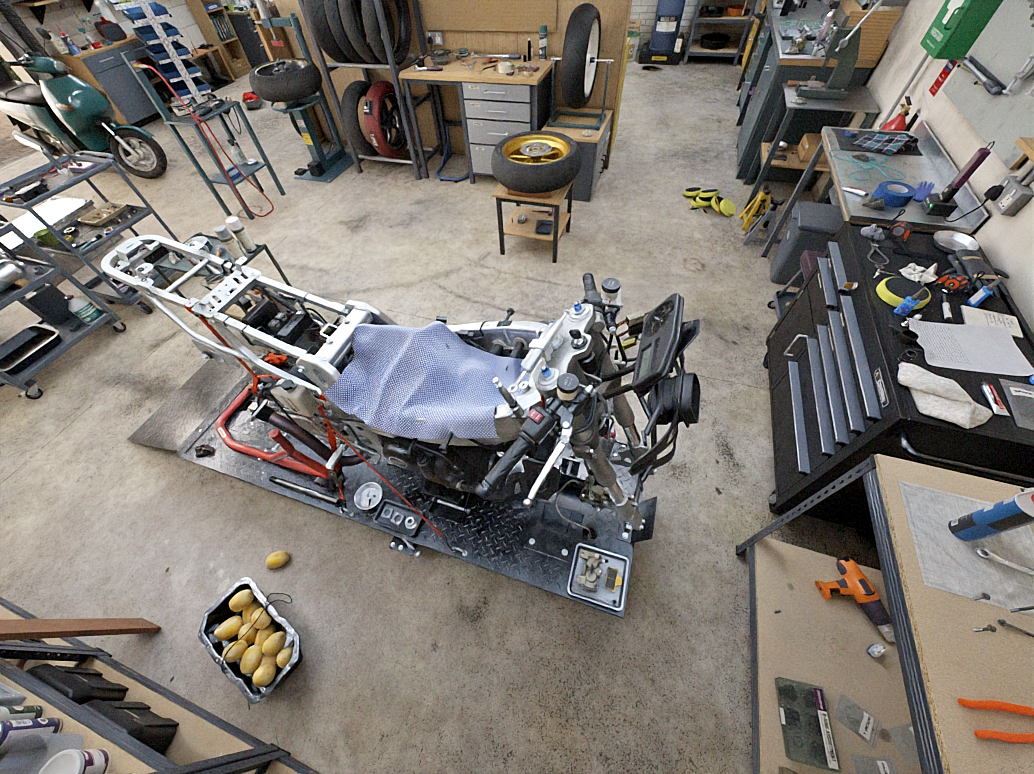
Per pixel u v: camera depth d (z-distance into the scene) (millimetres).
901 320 1352
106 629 1462
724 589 1645
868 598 1379
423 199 3751
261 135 4937
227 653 1465
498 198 2779
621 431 2123
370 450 1441
